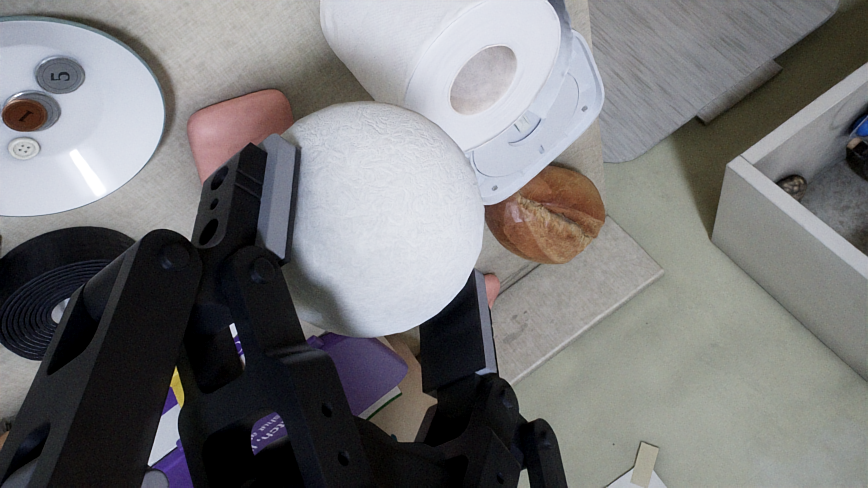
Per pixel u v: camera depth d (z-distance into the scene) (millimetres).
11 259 398
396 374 515
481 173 544
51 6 320
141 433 100
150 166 413
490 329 196
